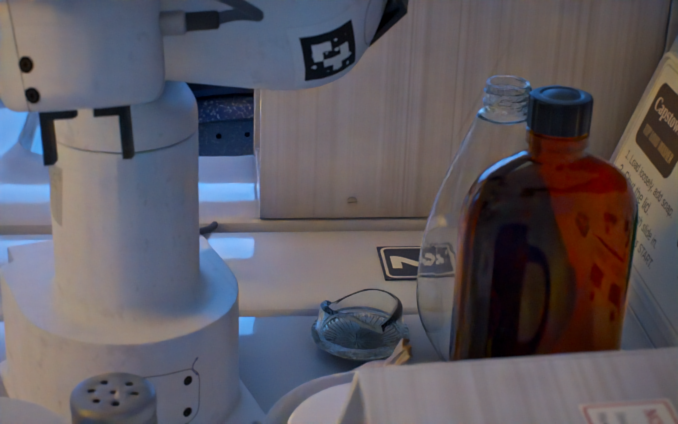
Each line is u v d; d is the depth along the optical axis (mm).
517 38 988
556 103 656
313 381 657
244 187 1083
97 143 679
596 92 1011
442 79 996
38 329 716
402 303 913
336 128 1004
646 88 989
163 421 727
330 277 945
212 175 1103
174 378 720
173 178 701
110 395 620
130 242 702
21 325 735
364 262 968
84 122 676
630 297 918
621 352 465
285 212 1029
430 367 460
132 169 686
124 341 705
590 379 450
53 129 610
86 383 629
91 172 687
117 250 703
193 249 734
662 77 974
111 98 586
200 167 1118
